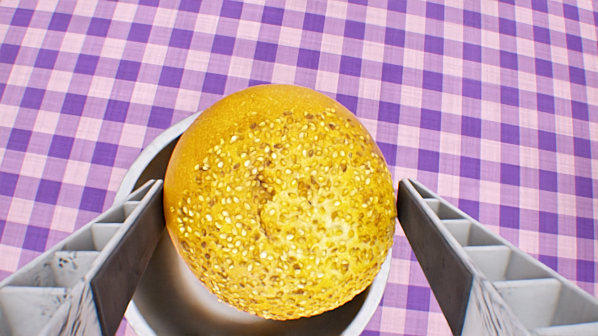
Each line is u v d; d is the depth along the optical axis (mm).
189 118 260
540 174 381
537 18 428
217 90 374
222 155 117
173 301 290
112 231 105
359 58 395
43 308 78
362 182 121
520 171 380
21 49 369
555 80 409
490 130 388
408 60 399
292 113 122
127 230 104
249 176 115
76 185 342
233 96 130
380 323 335
